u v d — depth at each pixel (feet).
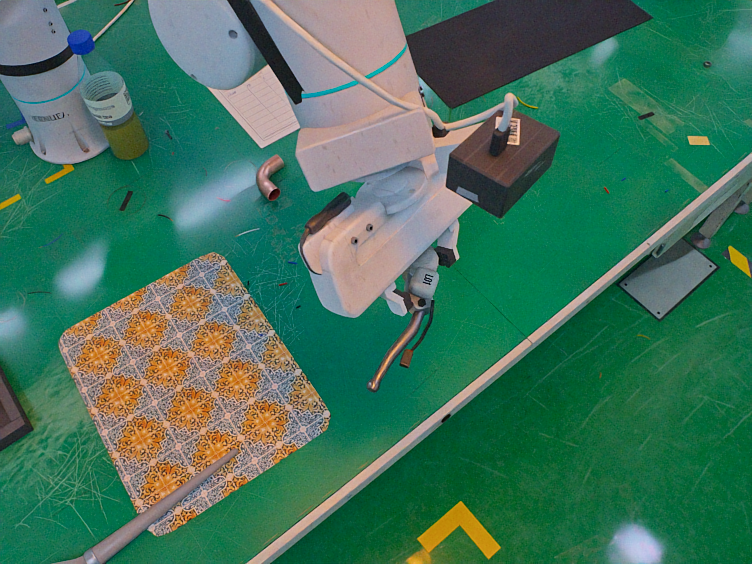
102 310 2.944
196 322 2.905
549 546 4.830
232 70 1.546
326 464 2.570
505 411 5.395
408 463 5.179
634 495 5.016
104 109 3.090
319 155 1.447
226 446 2.606
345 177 1.484
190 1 1.453
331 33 1.331
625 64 3.780
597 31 3.931
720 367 5.571
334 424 2.656
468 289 2.984
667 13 4.033
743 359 5.607
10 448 2.614
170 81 3.750
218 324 2.899
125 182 3.350
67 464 2.578
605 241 3.116
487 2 4.100
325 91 1.415
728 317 5.828
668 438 5.250
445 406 2.689
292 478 2.542
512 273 3.027
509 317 2.905
